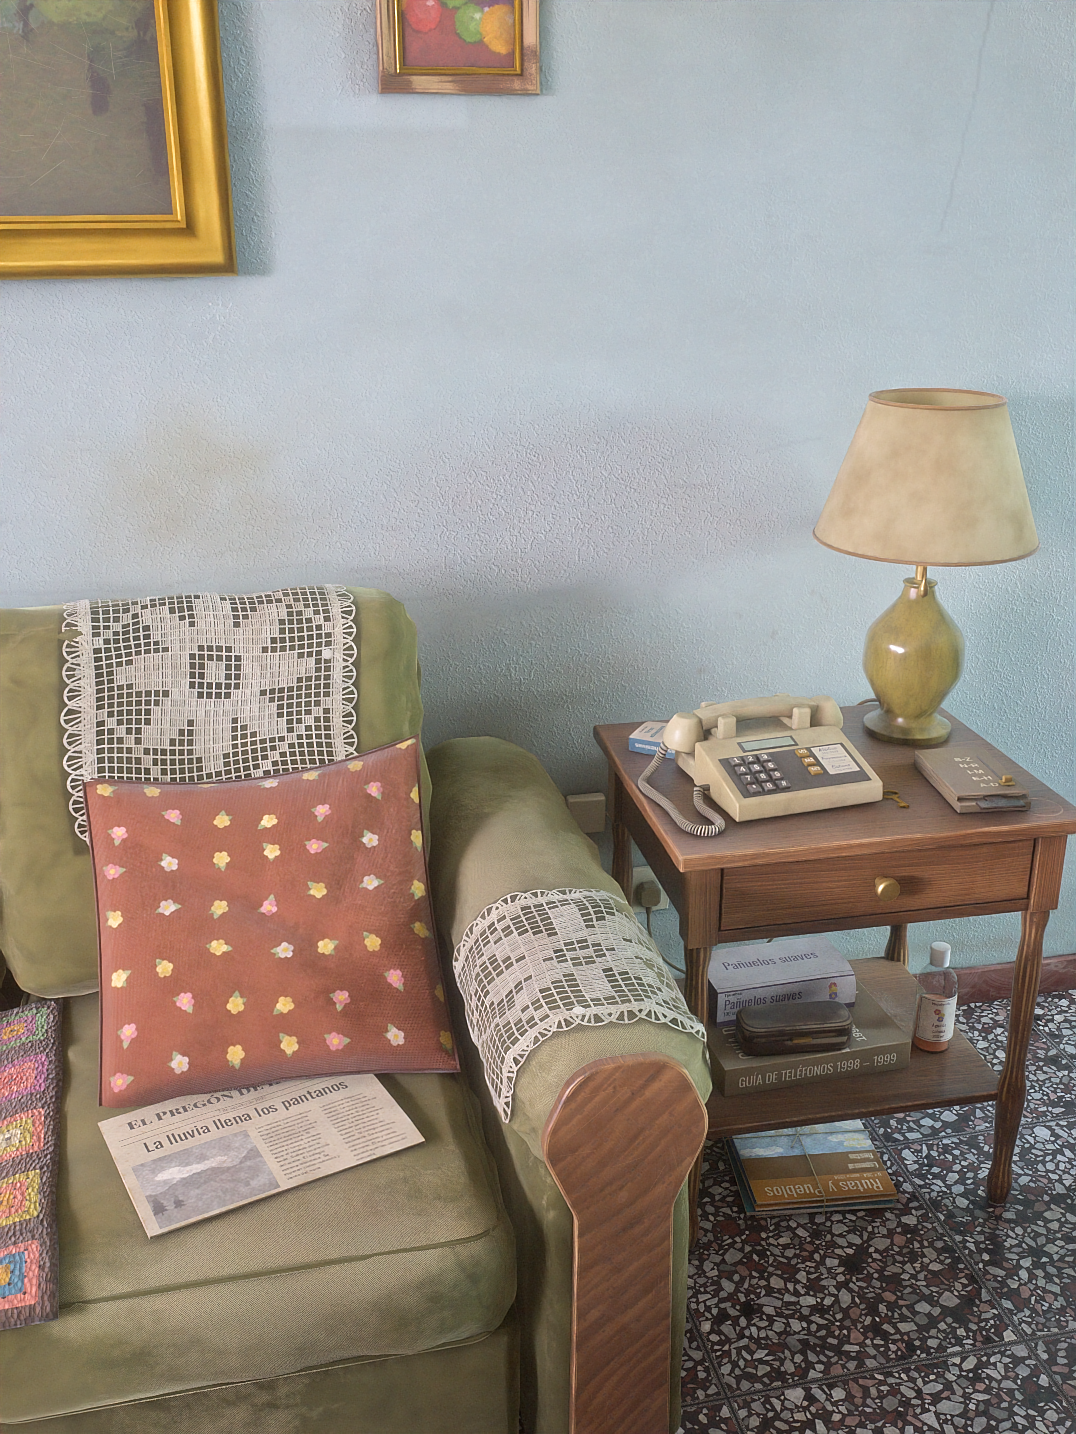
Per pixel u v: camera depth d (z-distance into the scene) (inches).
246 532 78.07
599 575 83.58
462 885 66.79
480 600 82.46
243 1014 61.21
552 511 81.59
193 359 74.36
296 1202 55.49
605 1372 57.47
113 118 69.31
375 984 62.88
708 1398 67.91
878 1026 81.36
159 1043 60.72
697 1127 54.23
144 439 75.19
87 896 66.84
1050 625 91.73
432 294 75.95
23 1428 53.69
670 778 76.39
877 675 80.12
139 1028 60.88
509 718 85.43
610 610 84.50
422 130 73.04
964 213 81.01
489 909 63.46
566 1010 54.94
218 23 68.10
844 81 76.97
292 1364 53.71
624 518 82.72
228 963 61.64
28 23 67.14
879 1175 81.41
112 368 73.62
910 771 77.20
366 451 78.03
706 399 81.36
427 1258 53.70
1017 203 81.52
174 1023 60.82
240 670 66.85
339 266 74.40
